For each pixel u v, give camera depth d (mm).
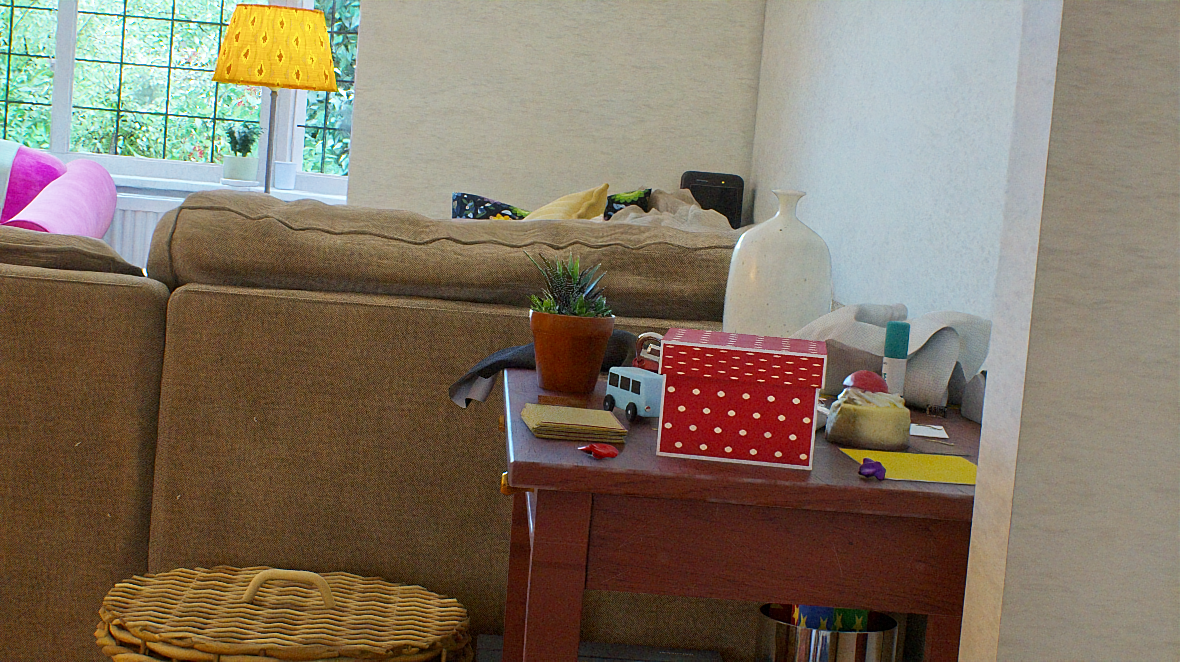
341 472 2896
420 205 5461
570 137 5462
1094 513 1640
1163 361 1631
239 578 2766
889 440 2039
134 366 2874
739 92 5471
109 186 6535
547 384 2294
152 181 6693
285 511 2898
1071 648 1649
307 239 2931
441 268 2916
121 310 2867
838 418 2053
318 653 2423
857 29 4041
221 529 2899
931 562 1833
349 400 2886
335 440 2892
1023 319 1646
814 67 4543
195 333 2874
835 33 4298
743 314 2559
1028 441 1632
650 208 5019
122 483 2891
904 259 3423
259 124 6712
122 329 2868
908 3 3559
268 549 2902
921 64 3411
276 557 2903
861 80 3953
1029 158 1666
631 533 1820
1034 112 1662
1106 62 1608
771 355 1858
